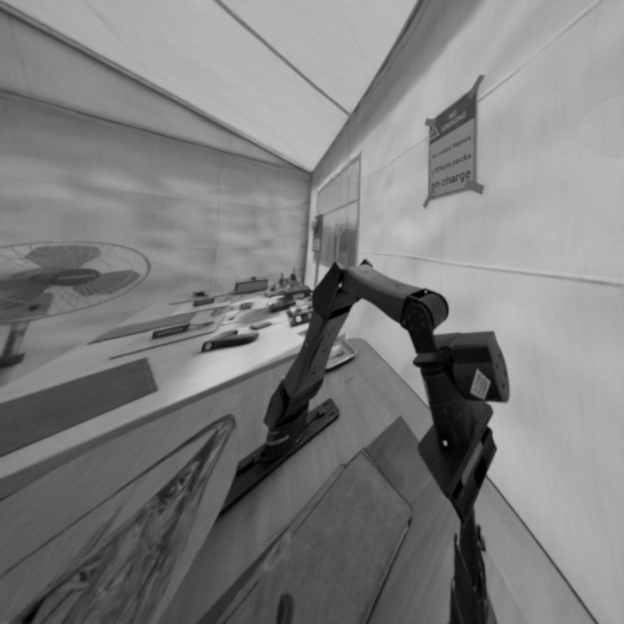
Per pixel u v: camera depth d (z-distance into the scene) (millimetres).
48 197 1439
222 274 1830
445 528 329
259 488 389
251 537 341
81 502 426
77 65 1552
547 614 283
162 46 1313
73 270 1246
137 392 653
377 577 288
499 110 435
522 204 383
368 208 993
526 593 291
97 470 470
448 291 523
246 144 1992
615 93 297
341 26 876
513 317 386
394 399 538
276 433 418
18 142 1413
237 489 385
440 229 563
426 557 308
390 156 829
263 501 373
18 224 1397
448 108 551
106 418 586
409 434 450
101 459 488
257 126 1787
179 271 1691
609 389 286
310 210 2264
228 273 1852
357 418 491
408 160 724
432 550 312
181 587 317
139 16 1186
